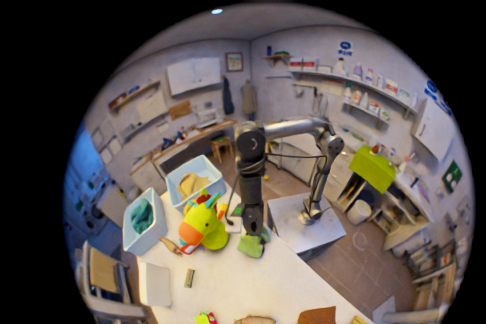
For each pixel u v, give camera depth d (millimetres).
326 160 303
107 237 1040
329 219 658
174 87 820
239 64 1215
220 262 446
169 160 1786
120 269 690
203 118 1448
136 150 1122
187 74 781
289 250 482
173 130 1481
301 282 405
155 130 1213
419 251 754
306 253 1091
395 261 1037
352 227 1402
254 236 423
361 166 923
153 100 753
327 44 412
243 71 1406
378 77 371
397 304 652
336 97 1018
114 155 765
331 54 532
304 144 1320
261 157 272
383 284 898
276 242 503
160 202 586
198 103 1451
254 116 2402
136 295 695
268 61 1046
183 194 587
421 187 624
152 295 231
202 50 605
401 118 540
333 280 1041
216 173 624
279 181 1866
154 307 269
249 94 1643
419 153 556
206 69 893
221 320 307
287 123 227
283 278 416
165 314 267
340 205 1477
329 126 249
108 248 917
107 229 1147
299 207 706
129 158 1074
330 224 639
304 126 230
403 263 968
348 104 899
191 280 382
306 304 352
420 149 519
